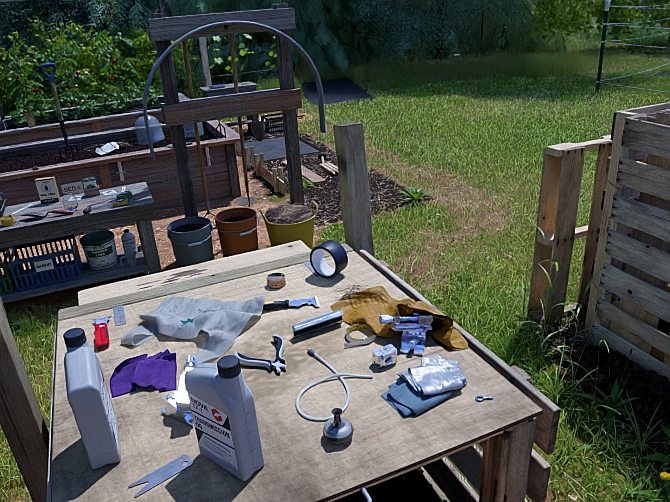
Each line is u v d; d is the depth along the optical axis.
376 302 1.643
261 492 1.029
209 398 1.006
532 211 4.689
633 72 11.542
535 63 11.406
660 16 14.552
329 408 1.234
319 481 1.046
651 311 2.449
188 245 3.765
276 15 3.783
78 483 1.069
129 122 7.065
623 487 2.014
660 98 8.696
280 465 1.088
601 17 14.895
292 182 4.339
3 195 4.683
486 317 3.149
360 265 1.882
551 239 2.892
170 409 1.218
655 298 2.415
